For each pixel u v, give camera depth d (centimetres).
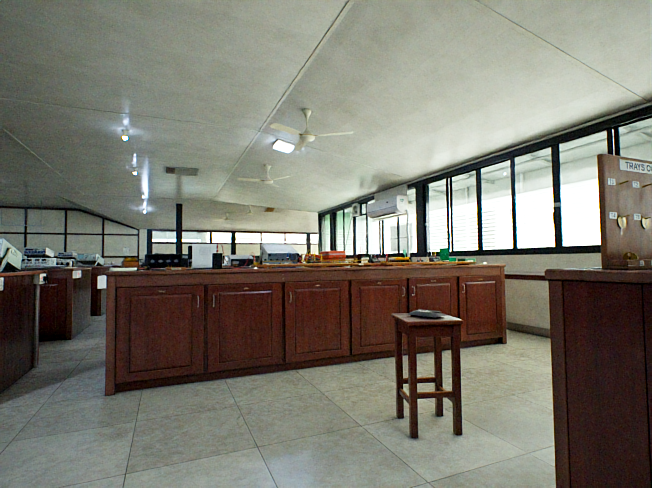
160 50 361.0
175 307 285.9
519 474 164.4
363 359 353.5
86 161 751.1
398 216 738.6
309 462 176.1
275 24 323.4
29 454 186.4
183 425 217.6
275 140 615.3
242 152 701.2
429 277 381.8
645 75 320.8
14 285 298.0
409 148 555.0
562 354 101.5
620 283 88.8
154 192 1090.8
